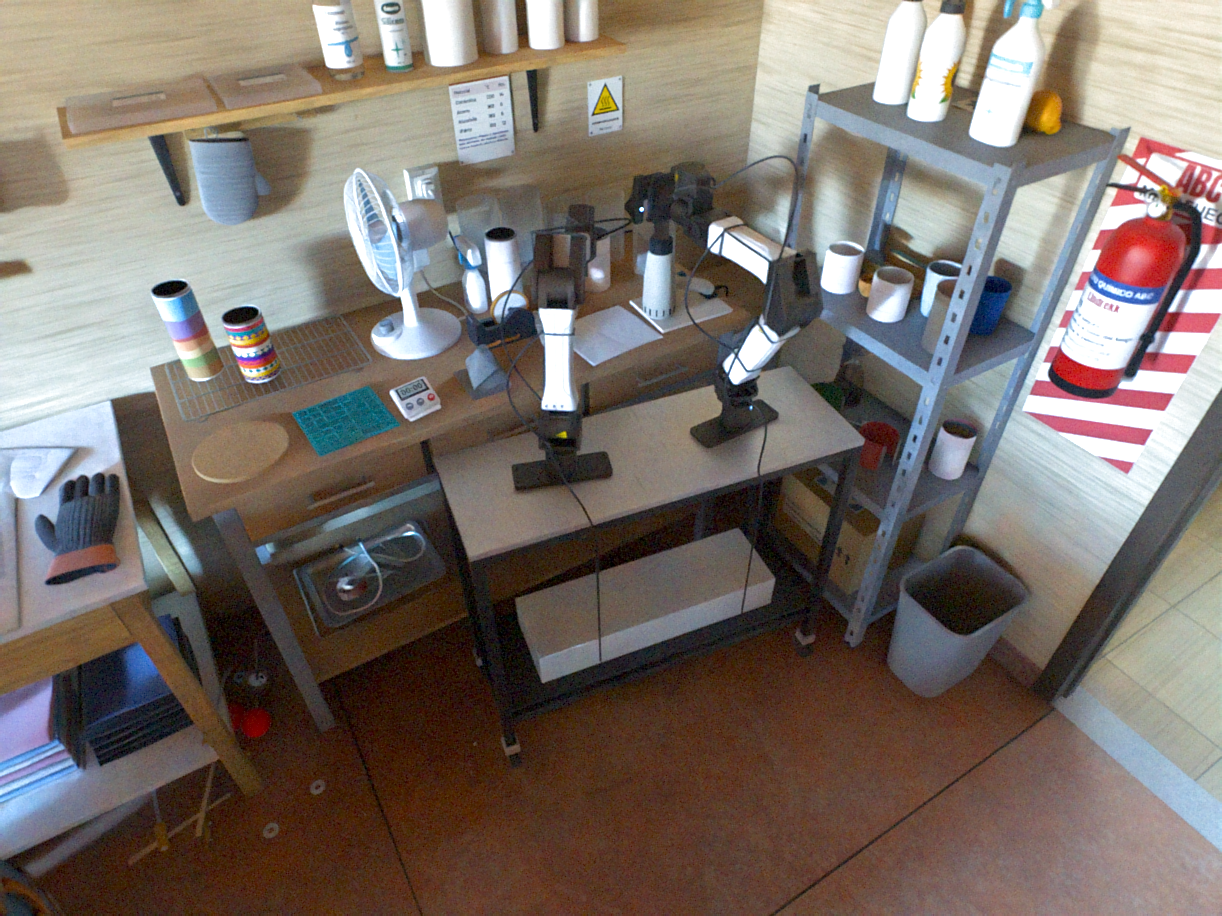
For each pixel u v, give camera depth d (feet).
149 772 5.642
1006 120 4.422
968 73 5.342
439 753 6.426
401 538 7.285
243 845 5.888
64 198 4.920
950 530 6.972
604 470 5.137
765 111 7.164
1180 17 4.195
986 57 5.194
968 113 4.974
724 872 5.708
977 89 5.327
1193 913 5.471
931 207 5.979
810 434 5.445
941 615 7.148
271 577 7.007
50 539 4.589
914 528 7.045
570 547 7.241
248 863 5.790
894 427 6.431
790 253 4.450
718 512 8.483
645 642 6.276
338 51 4.857
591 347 5.887
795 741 6.472
